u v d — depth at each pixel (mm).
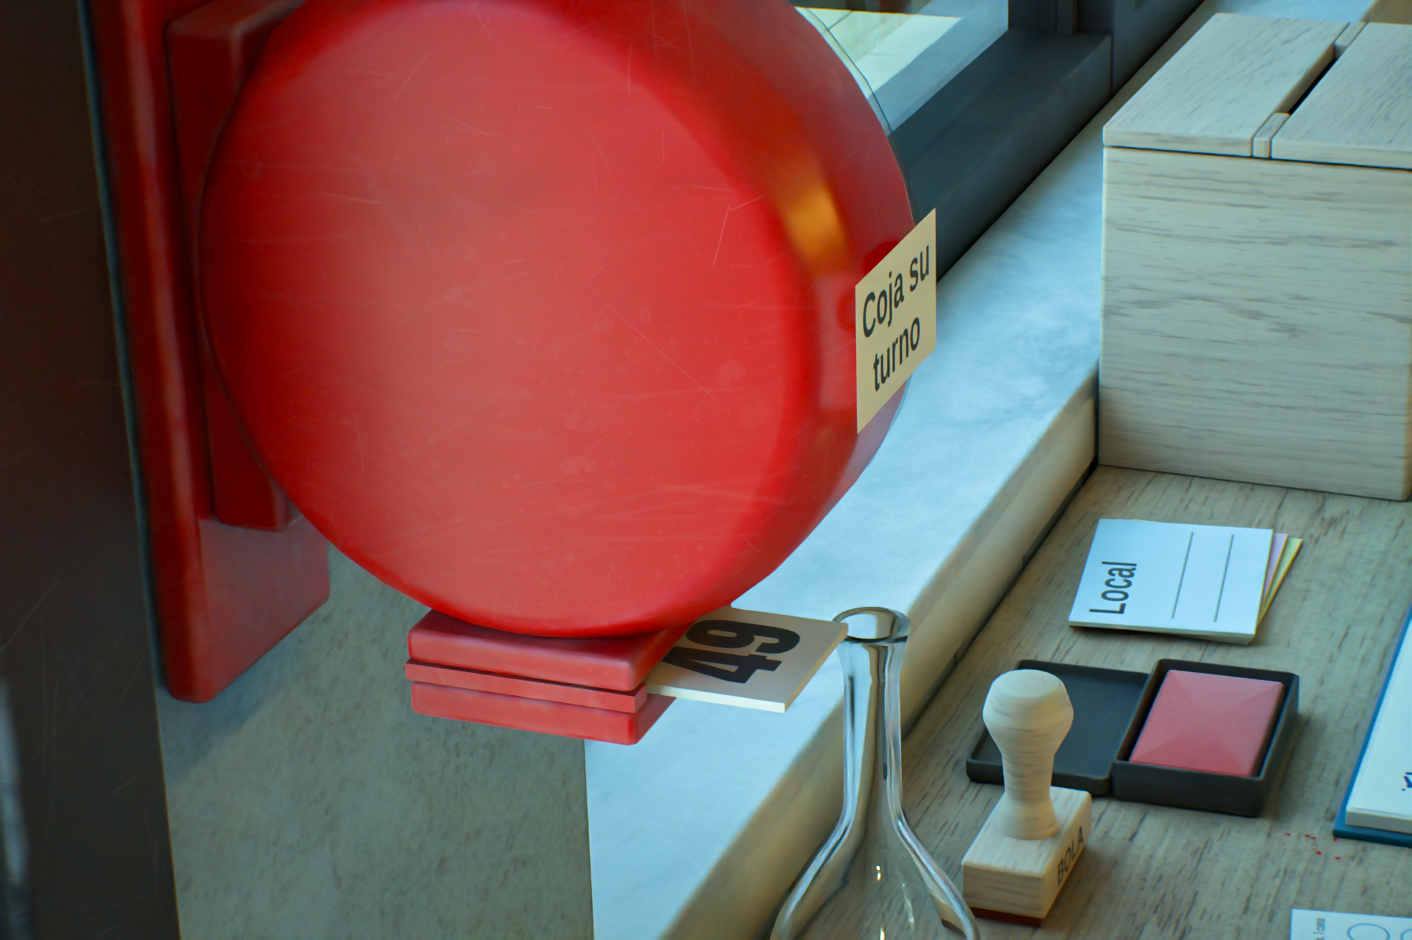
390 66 615
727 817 1065
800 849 1110
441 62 610
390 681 801
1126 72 1878
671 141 599
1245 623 1279
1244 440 1420
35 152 602
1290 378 1401
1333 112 1397
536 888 906
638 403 622
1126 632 1289
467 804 855
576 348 623
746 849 1060
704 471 623
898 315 628
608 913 1010
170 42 639
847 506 1305
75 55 611
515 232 618
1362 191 1357
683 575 633
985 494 1313
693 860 1039
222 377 658
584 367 624
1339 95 1421
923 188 1580
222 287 648
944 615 1249
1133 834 1136
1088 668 1242
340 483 655
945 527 1283
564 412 629
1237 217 1383
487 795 866
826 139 610
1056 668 1246
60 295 615
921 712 1244
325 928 783
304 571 723
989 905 1081
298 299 642
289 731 753
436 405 640
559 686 654
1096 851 1126
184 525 673
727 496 623
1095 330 1489
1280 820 1143
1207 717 1188
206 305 652
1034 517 1364
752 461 618
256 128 631
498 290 624
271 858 752
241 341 651
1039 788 1086
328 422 651
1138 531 1366
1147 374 1426
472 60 608
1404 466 1396
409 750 816
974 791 1169
